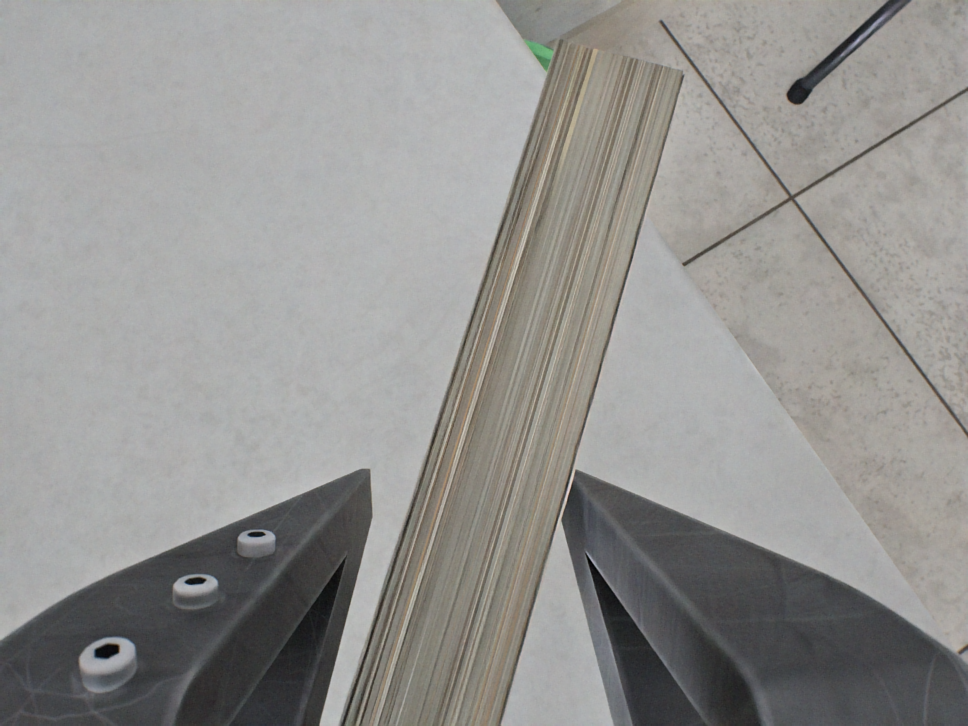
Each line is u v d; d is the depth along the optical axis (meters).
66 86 0.251
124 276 0.240
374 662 0.121
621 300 0.132
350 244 0.244
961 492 1.039
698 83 1.138
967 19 1.169
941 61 1.155
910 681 0.070
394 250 0.244
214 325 0.238
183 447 0.231
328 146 0.249
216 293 0.240
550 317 0.132
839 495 0.234
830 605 0.083
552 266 0.133
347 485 0.131
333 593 0.122
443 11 0.259
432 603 0.123
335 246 0.243
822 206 1.108
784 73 1.145
